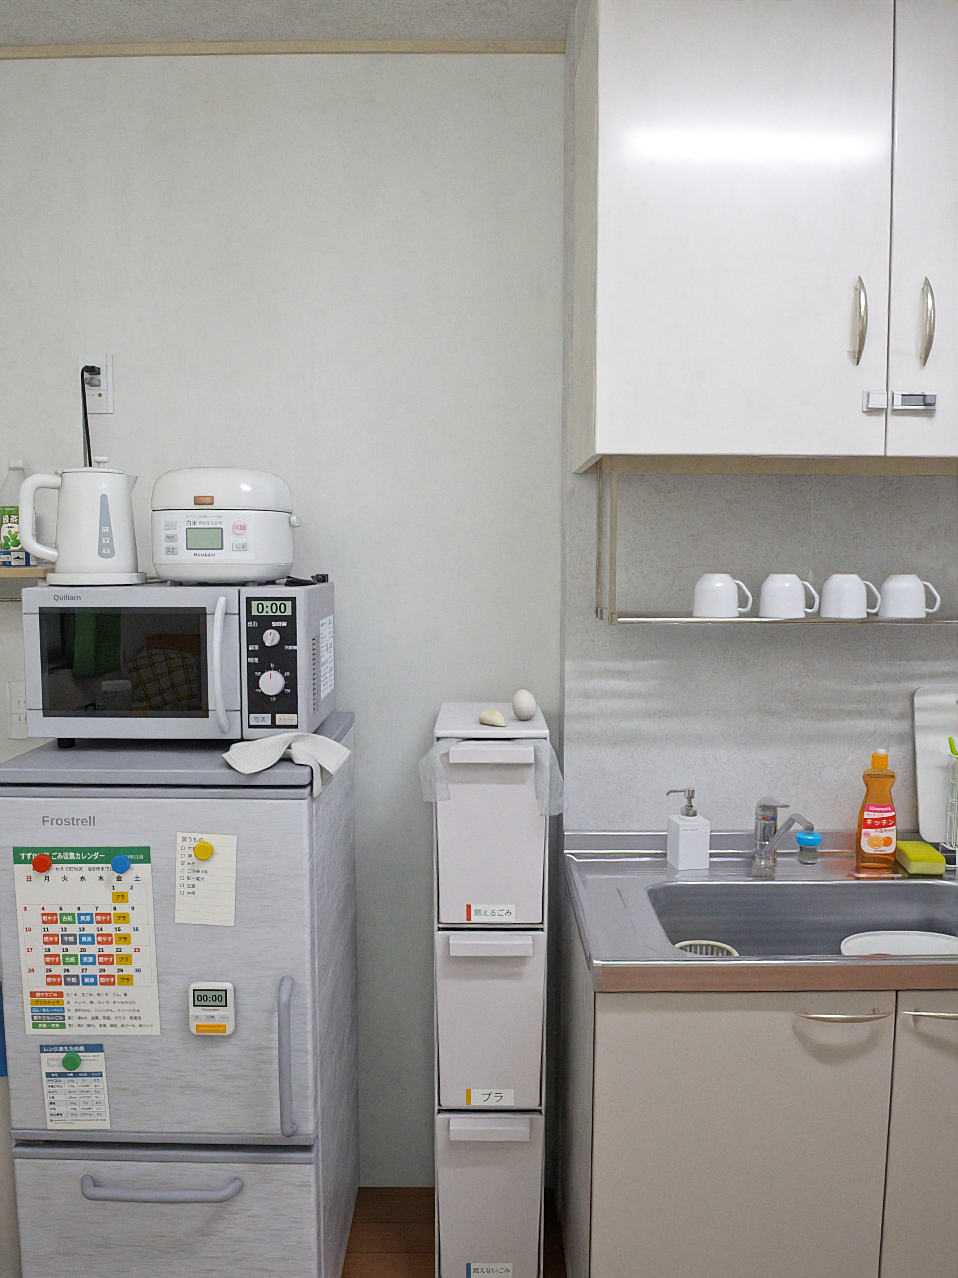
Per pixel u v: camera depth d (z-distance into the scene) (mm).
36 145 1962
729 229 1503
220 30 1891
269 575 1632
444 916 1735
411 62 1948
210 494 1572
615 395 1526
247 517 1585
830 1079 1453
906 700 1942
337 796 1787
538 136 1961
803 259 1507
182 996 1504
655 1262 1480
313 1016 1526
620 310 1514
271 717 1574
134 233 1978
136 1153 1527
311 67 1949
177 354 2000
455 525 2031
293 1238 1540
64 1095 1518
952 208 1499
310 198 1972
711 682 1939
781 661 1935
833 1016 1418
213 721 1576
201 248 1981
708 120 1488
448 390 2006
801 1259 1480
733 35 1476
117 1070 1515
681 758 1952
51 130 1960
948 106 1485
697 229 1503
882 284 1510
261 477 1611
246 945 1496
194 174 1968
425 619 2048
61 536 1603
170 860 1485
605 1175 1467
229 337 1997
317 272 1985
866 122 1488
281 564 1656
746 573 1919
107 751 1603
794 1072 1452
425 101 1955
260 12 1827
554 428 2013
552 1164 2157
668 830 1897
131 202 1973
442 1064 1760
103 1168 1530
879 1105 1457
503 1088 1764
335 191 1971
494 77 1950
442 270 1985
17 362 2002
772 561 1917
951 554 1916
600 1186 1469
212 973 1500
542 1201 1796
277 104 1955
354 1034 2025
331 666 1843
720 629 1929
